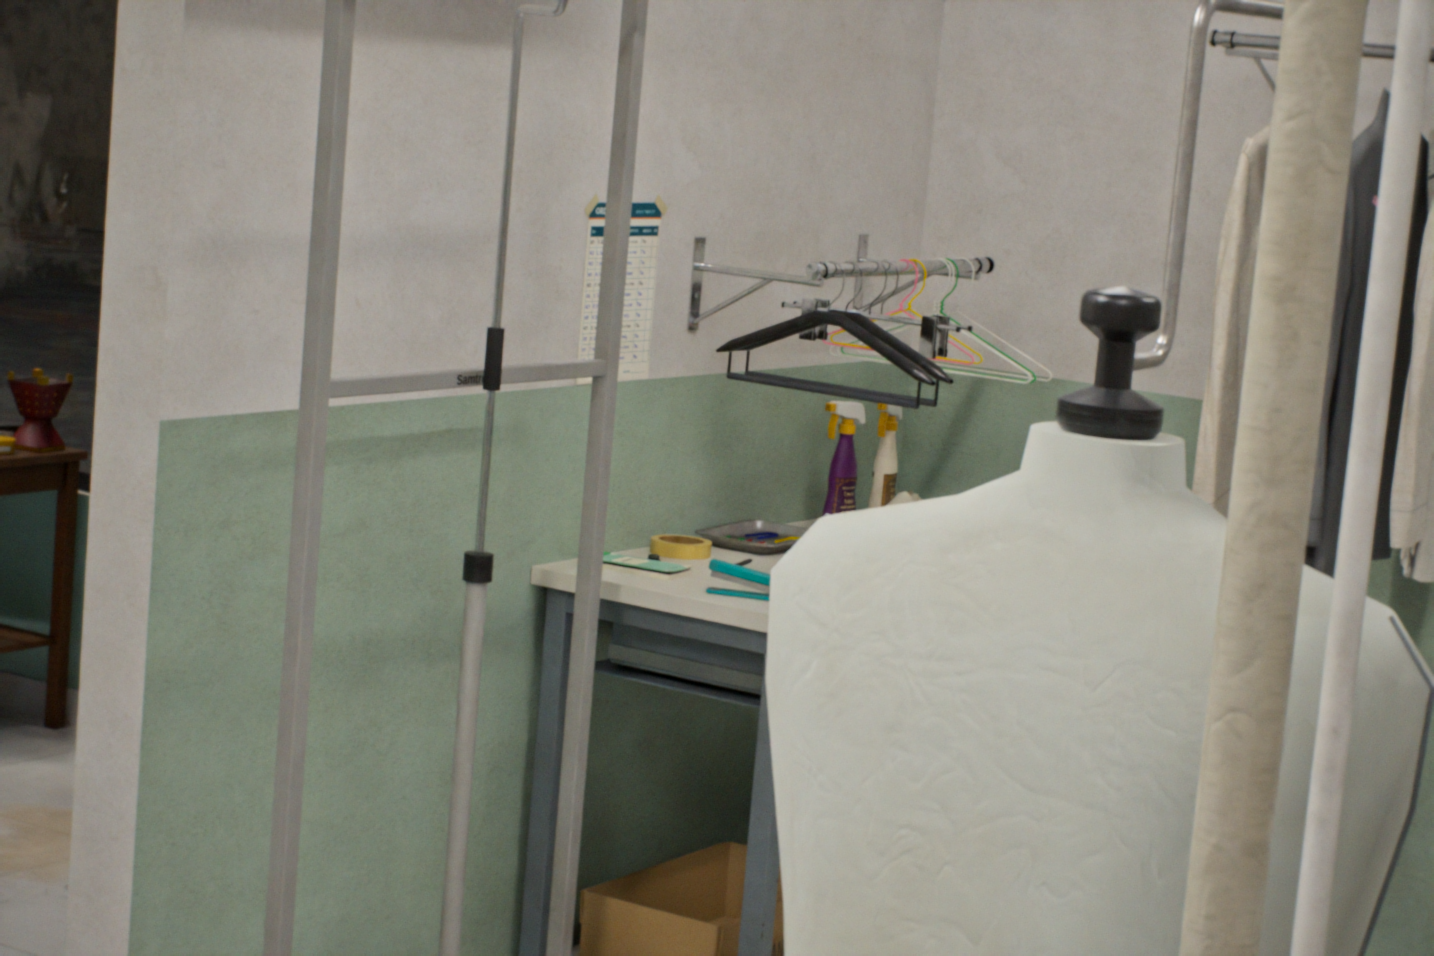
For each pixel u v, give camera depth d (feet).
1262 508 4.706
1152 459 6.298
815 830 6.508
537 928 16.466
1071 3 18.637
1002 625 6.278
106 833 14.010
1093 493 6.287
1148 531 6.232
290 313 14.284
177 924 14.253
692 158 16.958
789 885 6.673
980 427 19.191
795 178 17.912
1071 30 18.650
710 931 16.026
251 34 13.771
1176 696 6.073
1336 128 4.625
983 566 6.347
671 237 16.899
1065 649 6.195
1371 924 6.196
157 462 13.668
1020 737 6.213
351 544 14.922
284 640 13.710
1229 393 16.491
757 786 15.635
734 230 17.435
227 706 14.322
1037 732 6.196
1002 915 6.227
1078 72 18.646
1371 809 6.050
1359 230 16.155
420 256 15.043
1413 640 17.764
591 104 16.070
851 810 6.444
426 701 15.629
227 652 14.264
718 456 17.651
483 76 15.254
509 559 16.057
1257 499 4.706
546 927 16.507
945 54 19.129
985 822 6.246
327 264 13.437
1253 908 4.803
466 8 15.057
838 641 6.501
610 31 16.116
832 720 6.471
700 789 18.036
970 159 19.090
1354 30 4.608
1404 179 4.487
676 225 16.923
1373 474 4.552
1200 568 6.164
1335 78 4.610
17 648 23.035
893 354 16.580
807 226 18.108
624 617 16.008
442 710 15.757
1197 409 18.388
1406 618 17.777
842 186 18.382
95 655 13.964
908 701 6.366
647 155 16.581
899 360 16.552
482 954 16.390
